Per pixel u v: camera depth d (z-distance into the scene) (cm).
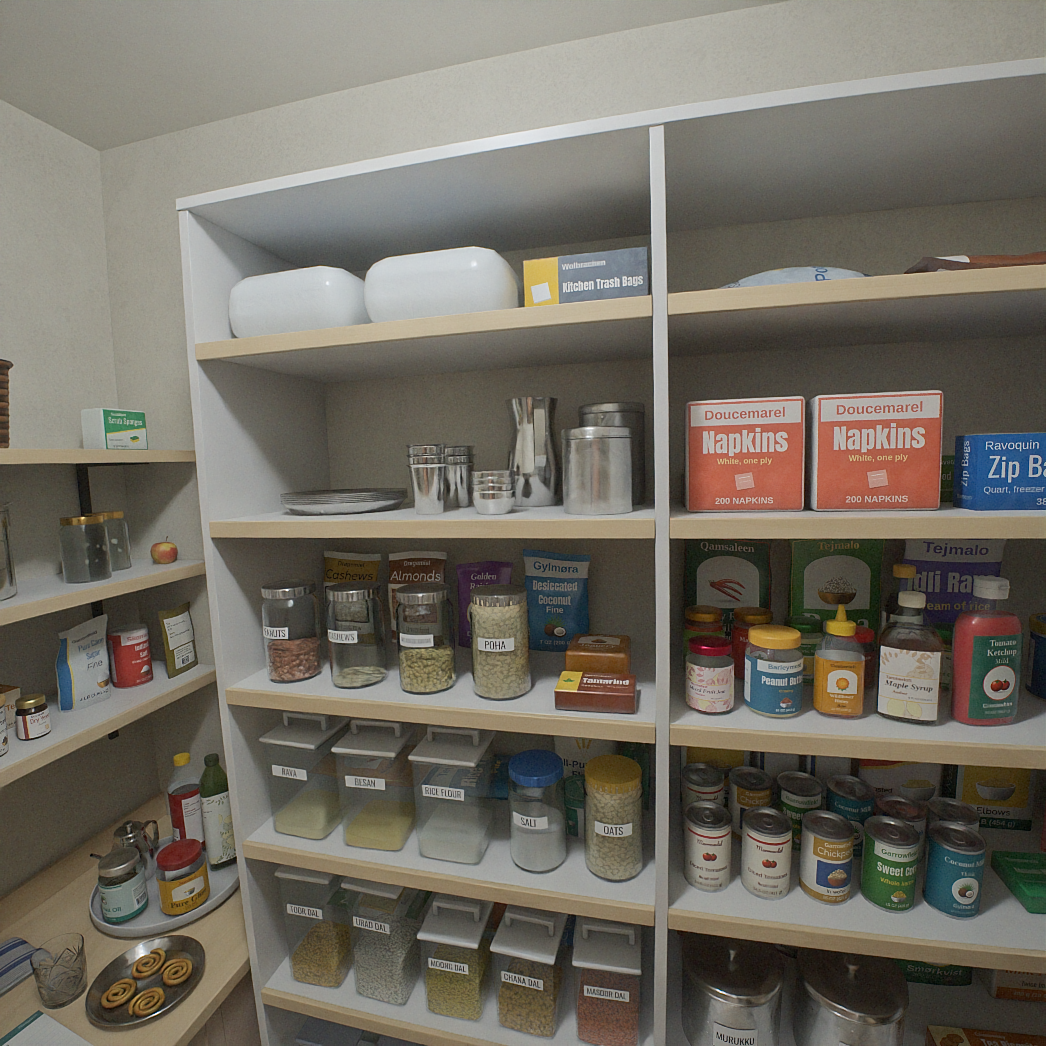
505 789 110.7
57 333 129.0
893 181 87.8
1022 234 94.0
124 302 140.8
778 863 83.7
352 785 98.2
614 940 95.8
